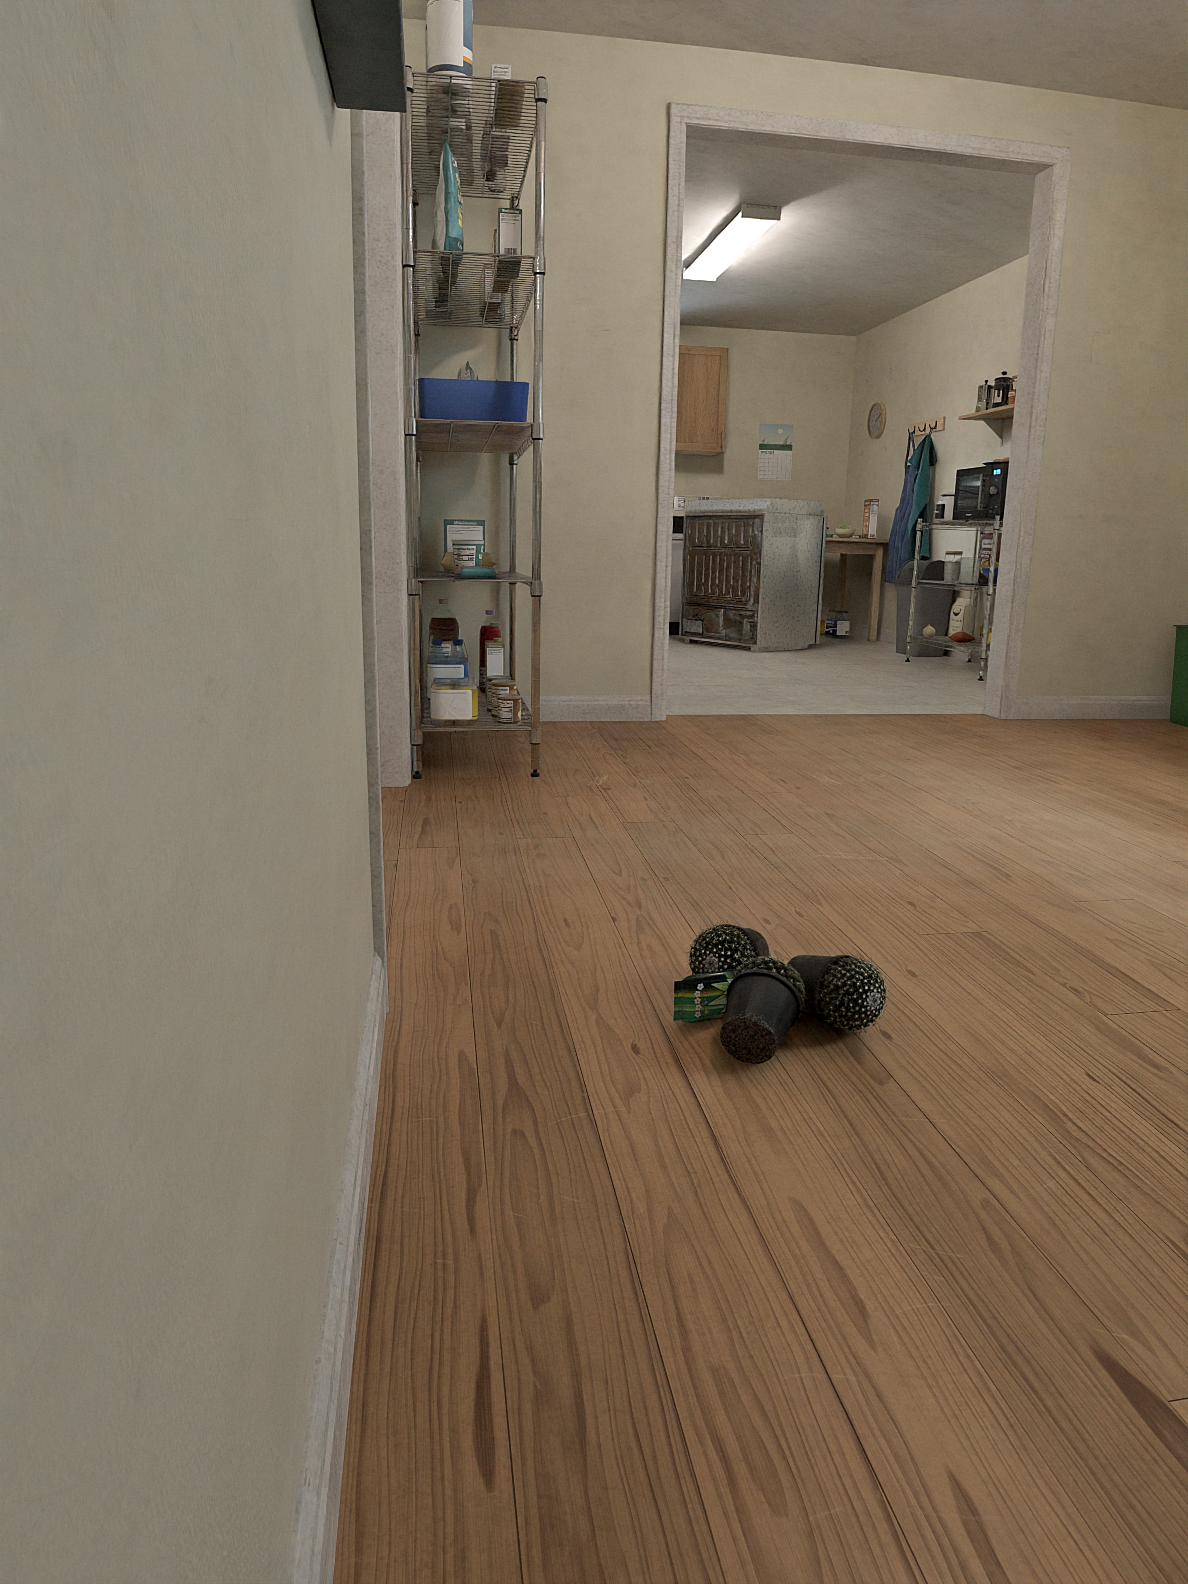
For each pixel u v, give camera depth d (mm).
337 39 817
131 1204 293
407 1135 1111
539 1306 861
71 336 255
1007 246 5362
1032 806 2637
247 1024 479
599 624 3714
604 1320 846
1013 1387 779
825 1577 626
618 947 1652
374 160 2329
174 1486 324
